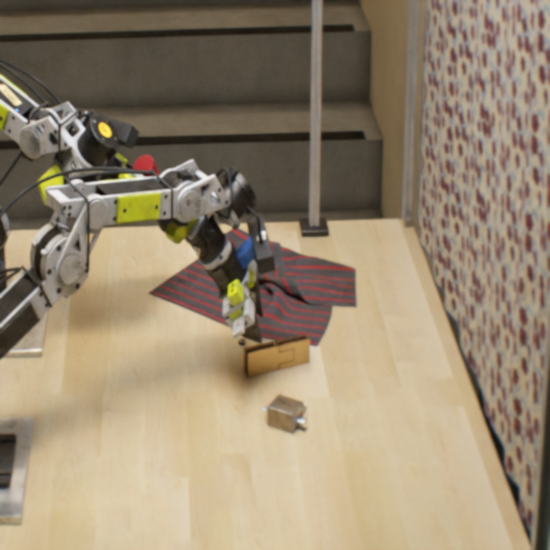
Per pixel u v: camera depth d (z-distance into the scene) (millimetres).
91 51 4172
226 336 2639
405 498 2190
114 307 2751
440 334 2615
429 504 2175
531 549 1995
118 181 2344
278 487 2228
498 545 2083
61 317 2725
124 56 4174
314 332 2636
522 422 2164
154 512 2185
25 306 2242
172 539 2126
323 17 4248
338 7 4326
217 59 4169
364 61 4159
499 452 2574
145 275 2861
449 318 3010
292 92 4194
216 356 2578
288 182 3981
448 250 2650
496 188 2307
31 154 2501
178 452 2321
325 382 2488
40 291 2253
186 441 2348
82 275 2286
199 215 2366
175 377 2522
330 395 2451
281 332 2641
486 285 2390
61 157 2499
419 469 2254
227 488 2231
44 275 2256
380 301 2731
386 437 2335
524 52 2099
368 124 4024
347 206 3998
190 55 4167
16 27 4277
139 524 2160
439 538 2102
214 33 4150
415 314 2682
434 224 2820
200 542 2117
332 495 2204
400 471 2252
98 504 2208
